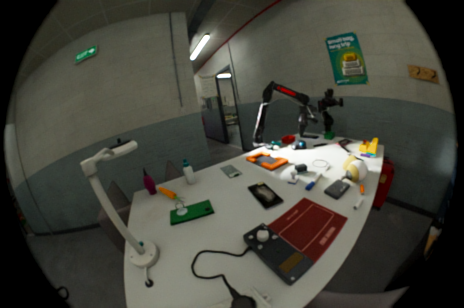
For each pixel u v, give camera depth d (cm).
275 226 32.2
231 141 455.1
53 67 48.0
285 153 78.9
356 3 41.8
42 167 60.2
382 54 53.9
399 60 38.5
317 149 74.6
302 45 132.7
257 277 19.8
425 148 33.1
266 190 48.0
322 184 44.0
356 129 112.0
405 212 50.0
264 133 260.9
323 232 25.3
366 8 36.2
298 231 28.4
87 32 65.5
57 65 52.6
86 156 108.5
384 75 62.6
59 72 59.5
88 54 79.1
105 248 87.5
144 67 128.1
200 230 35.6
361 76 87.0
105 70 103.1
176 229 36.3
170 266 23.4
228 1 121.5
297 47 140.2
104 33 84.0
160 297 14.5
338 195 33.8
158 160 158.5
